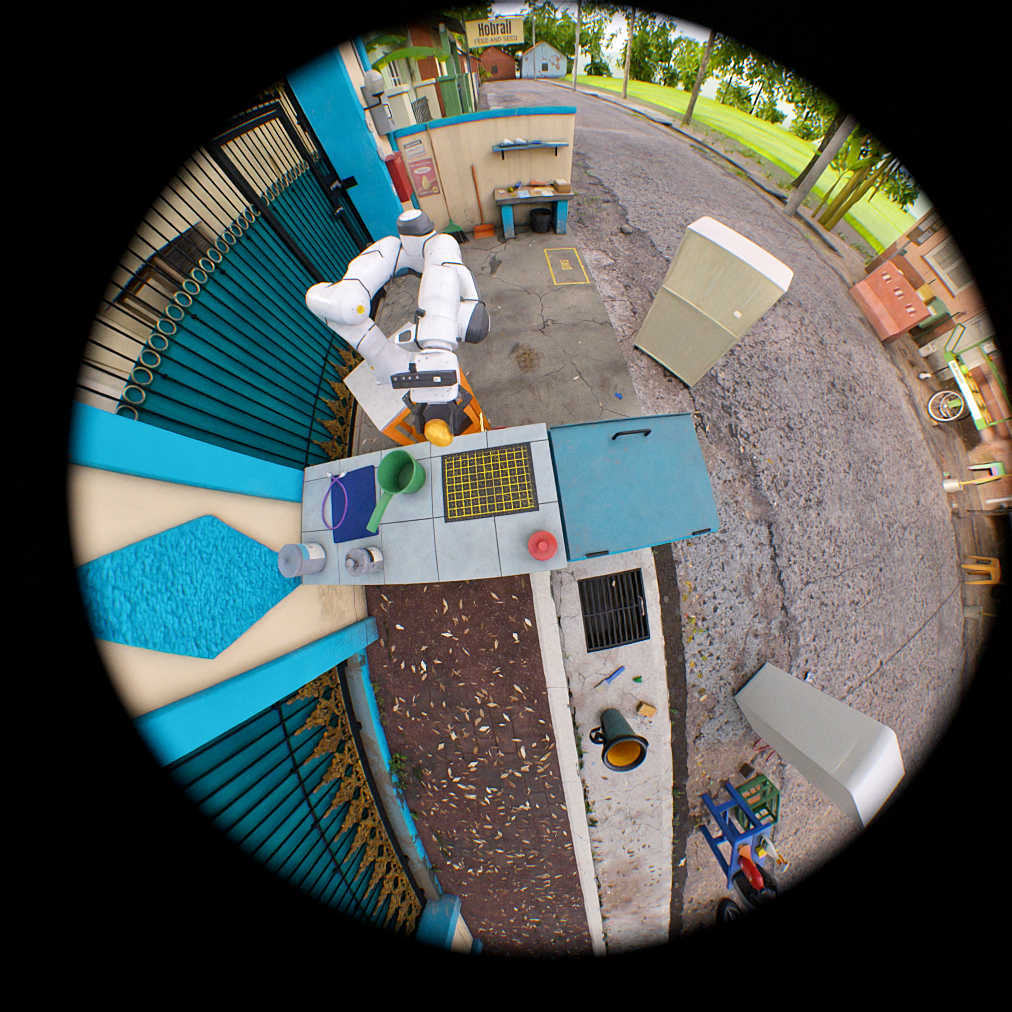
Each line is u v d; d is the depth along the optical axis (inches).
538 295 73.89
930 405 62.91
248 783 10.81
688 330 50.07
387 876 16.72
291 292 35.96
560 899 20.99
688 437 28.92
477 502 26.87
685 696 46.38
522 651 37.23
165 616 8.79
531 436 28.58
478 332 19.52
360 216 53.95
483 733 33.54
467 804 29.18
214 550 14.77
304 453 42.99
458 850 25.50
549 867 24.36
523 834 27.21
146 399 12.97
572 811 28.79
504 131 48.33
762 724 34.87
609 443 28.84
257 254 25.60
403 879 18.56
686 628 50.63
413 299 75.71
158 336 13.19
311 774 18.43
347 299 16.99
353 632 31.96
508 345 68.79
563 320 70.87
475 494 27.07
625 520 26.80
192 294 16.22
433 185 62.51
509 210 71.31
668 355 60.73
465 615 38.77
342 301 16.81
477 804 29.23
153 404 13.93
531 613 38.76
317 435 47.25
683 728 44.15
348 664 34.36
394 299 76.38
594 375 65.89
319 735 23.44
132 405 11.19
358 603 36.87
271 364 33.73
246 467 19.35
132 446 7.77
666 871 26.19
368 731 31.18
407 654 36.93
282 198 26.49
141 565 7.87
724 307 39.19
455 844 26.00
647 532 26.44
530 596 39.39
